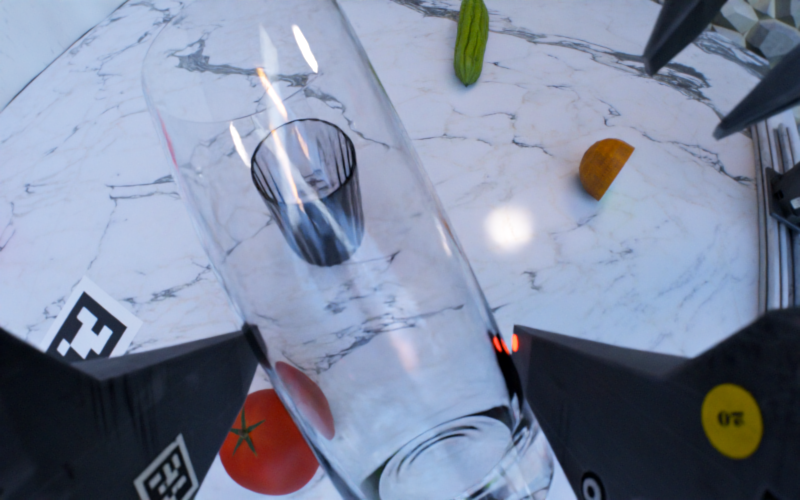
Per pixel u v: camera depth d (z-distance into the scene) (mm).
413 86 377
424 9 447
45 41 407
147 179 327
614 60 414
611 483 57
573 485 68
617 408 58
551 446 78
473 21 376
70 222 307
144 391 56
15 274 281
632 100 381
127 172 332
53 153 347
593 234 304
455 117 358
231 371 85
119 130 358
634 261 293
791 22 436
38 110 383
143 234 301
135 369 55
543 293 281
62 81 407
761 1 443
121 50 429
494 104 368
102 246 295
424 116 358
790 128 355
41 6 377
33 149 352
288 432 189
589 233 304
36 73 419
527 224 307
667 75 409
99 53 430
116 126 361
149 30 446
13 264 286
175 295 277
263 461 177
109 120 366
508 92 377
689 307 275
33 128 368
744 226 311
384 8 447
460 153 339
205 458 72
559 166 335
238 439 189
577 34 435
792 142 343
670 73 411
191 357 71
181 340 262
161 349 71
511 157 338
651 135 358
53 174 334
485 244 299
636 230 306
